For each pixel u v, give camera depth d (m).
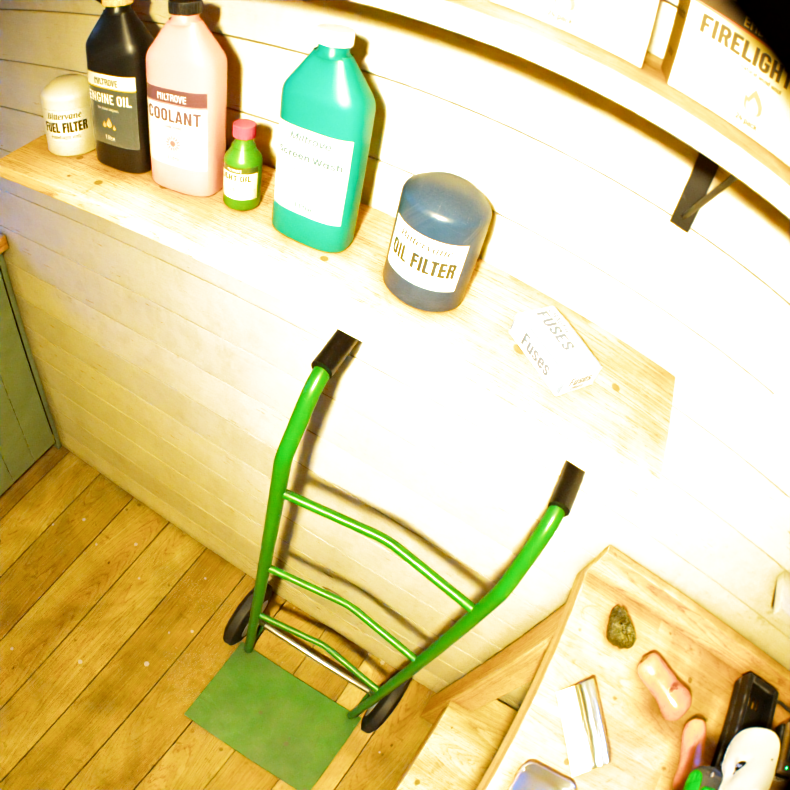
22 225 1.246
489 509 0.940
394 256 0.576
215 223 0.675
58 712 1.540
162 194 0.711
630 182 0.464
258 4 0.581
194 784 1.433
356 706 1.447
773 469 0.509
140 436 1.597
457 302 0.589
